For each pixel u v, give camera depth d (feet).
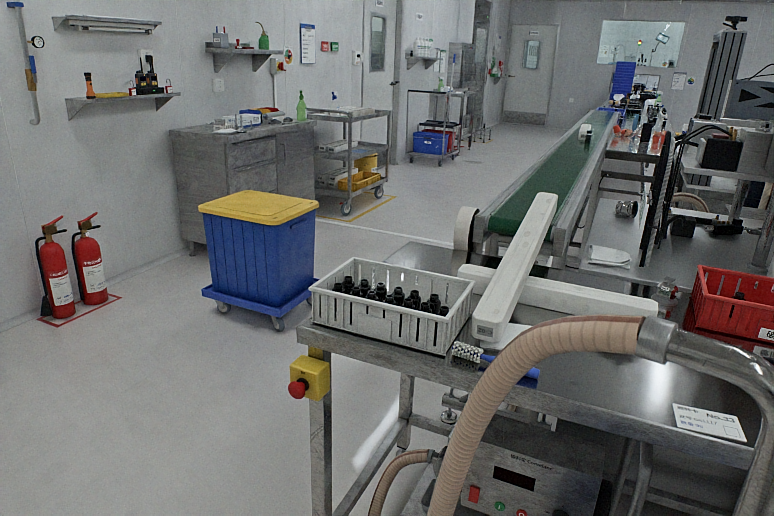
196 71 11.246
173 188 11.278
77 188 9.225
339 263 11.610
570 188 6.292
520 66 36.024
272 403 6.931
